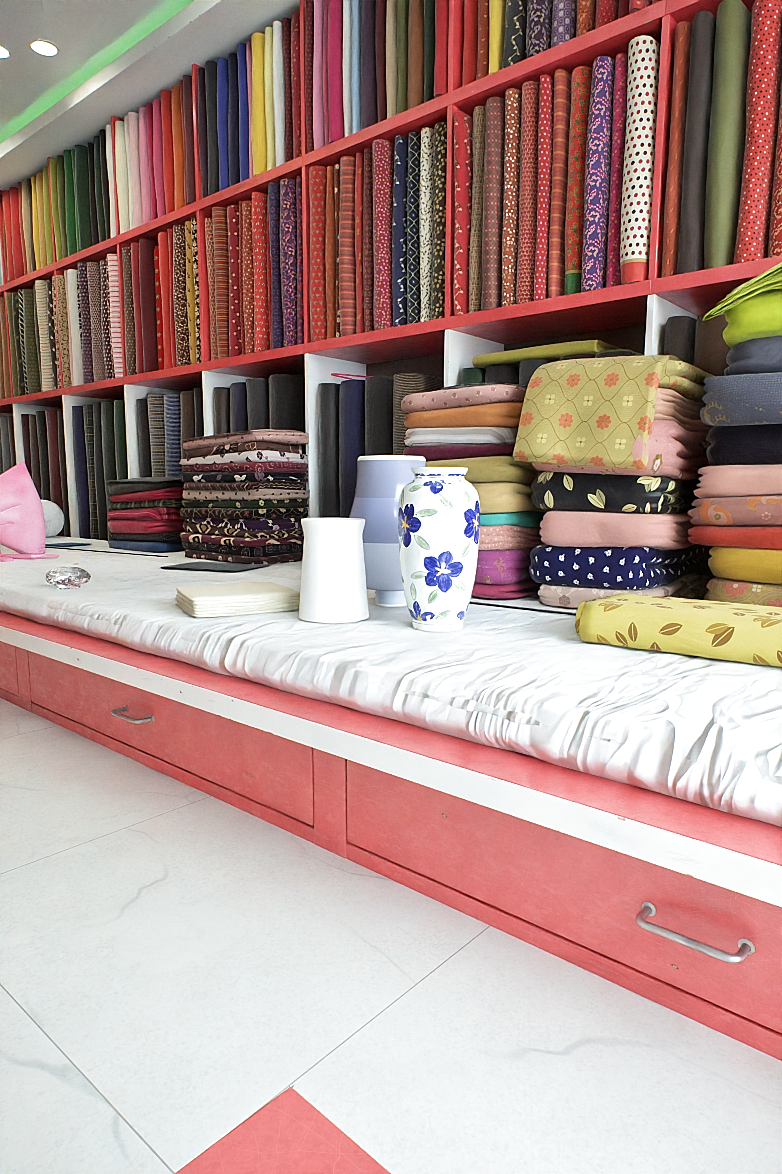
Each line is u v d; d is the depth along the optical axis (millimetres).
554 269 1976
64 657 1561
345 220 2413
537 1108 673
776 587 1356
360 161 2369
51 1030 767
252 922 959
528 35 1939
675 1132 649
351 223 2418
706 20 1658
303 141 2510
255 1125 294
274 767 1214
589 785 832
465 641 1273
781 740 780
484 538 1733
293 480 2591
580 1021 783
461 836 967
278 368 2948
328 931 940
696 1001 780
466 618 1503
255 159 2663
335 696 1111
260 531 2508
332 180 2467
